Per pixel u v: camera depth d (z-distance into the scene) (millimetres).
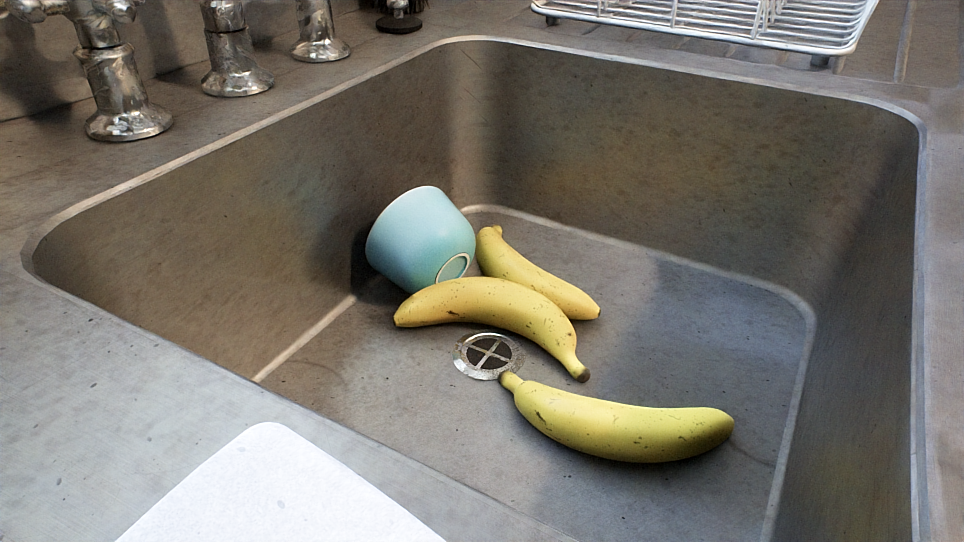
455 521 188
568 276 581
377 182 545
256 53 539
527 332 496
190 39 499
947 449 213
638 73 544
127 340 249
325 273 513
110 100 388
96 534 184
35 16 347
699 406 456
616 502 391
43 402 223
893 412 247
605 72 558
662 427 392
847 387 337
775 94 501
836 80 503
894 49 588
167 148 388
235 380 232
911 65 551
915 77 526
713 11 688
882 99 470
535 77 591
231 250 425
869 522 228
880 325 320
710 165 550
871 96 475
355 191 522
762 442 431
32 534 185
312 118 461
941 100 467
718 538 373
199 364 239
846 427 307
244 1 532
